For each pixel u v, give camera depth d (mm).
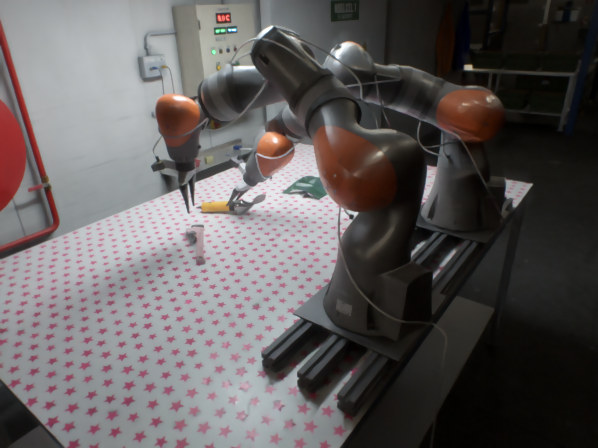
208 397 919
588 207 3804
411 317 981
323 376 940
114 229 1662
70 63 1929
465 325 2127
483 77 10412
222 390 935
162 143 2416
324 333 1087
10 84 1763
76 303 1240
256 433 837
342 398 859
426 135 5646
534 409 1949
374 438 1589
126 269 1396
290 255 1438
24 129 1843
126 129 2222
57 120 1942
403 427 1626
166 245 1532
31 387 962
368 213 1013
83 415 889
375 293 986
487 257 3121
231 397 917
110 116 2136
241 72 1191
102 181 2183
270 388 935
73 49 1925
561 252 3146
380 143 876
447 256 1396
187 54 2317
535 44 13348
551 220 3606
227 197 1908
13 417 2014
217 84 1189
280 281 1302
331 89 996
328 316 1073
